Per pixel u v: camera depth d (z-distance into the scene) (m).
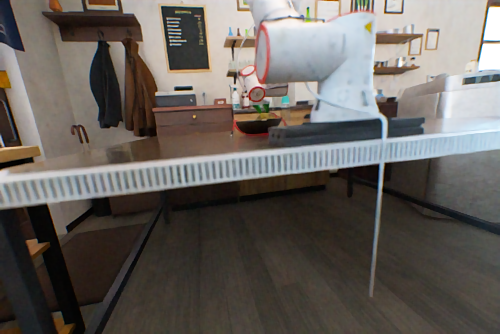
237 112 1.758
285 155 0.386
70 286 0.741
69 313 0.736
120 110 1.780
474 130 0.486
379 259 1.089
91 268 1.179
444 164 1.310
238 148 0.464
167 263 1.183
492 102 1.159
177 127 1.704
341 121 0.422
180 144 0.689
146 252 1.305
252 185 1.948
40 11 1.624
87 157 0.510
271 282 0.987
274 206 1.857
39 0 1.627
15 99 1.393
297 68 0.415
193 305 0.893
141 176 0.348
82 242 1.471
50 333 0.434
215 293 0.948
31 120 1.435
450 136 0.439
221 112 1.750
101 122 1.758
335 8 2.171
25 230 1.413
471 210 1.308
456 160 1.280
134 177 0.346
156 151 0.529
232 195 1.928
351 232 1.357
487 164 1.228
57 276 0.701
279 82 0.452
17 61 1.356
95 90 1.704
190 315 0.847
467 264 1.009
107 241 1.459
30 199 0.323
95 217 1.908
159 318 0.844
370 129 0.458
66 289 0.720
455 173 1.297
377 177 2.222
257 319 0.808
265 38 0.394
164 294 0.964
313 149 0.389
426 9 2.389
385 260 1.078
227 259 1.179
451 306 0.802
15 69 1.359
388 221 1.458
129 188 0.346
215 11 1.960
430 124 0.748
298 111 1.887
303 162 0.395
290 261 1.124
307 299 0.881
